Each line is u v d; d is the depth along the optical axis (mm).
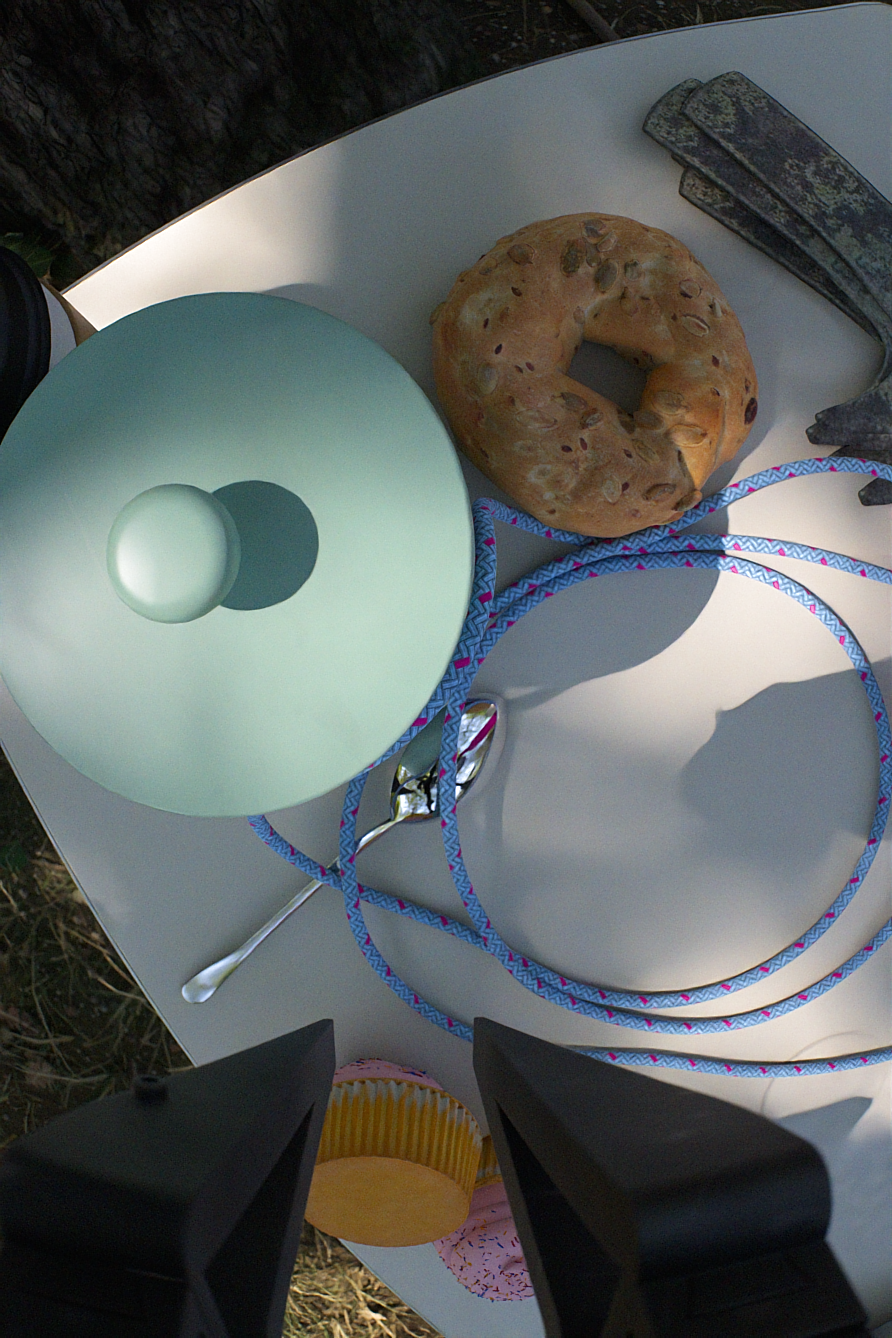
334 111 648
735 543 237
